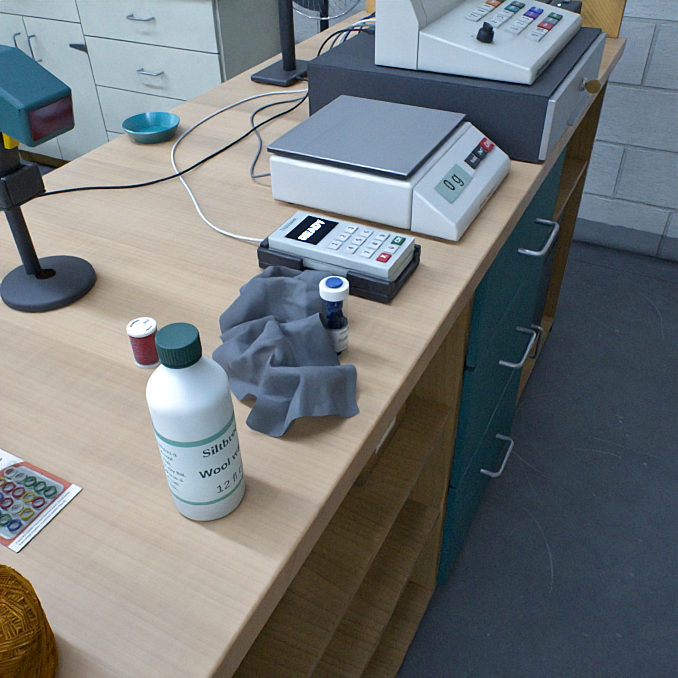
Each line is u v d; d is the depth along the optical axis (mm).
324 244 800
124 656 461
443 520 1265
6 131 643
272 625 792
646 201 2447
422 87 1079
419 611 1355
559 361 2098
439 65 1072
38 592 500
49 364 706
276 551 524
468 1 1211
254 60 2623
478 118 1065
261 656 763
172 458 501
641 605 1462
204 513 537
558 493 1701
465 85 1045
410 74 1088
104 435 624
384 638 1313
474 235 896
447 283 809
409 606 1364
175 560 519
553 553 1567
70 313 776
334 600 815
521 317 1321
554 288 2048
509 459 1792
